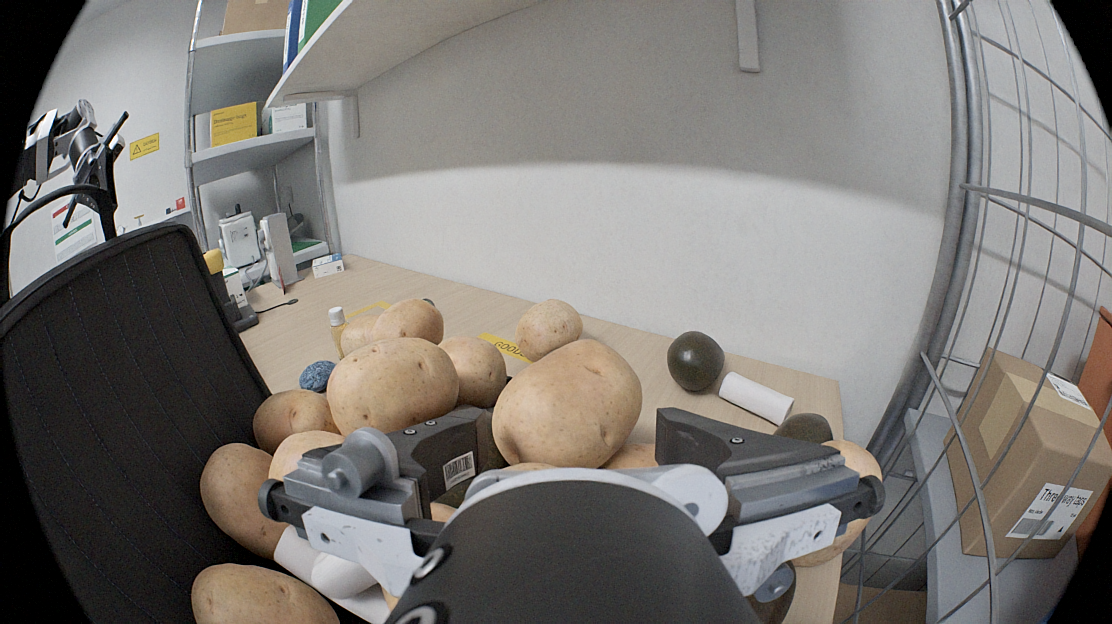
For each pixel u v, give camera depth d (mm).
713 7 312
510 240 638
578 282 586
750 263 419
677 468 61
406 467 86
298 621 93
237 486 134
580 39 425
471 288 713
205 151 585
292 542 135
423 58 600
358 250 1037
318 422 229
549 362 193
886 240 303
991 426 132
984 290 222
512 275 666
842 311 364
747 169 379
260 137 736
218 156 637
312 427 223
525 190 580
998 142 151
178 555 76
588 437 168
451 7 405
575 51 437
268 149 860
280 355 458
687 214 446
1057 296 120
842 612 318
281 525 148
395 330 348
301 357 456
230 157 729
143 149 689
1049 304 135
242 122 685
